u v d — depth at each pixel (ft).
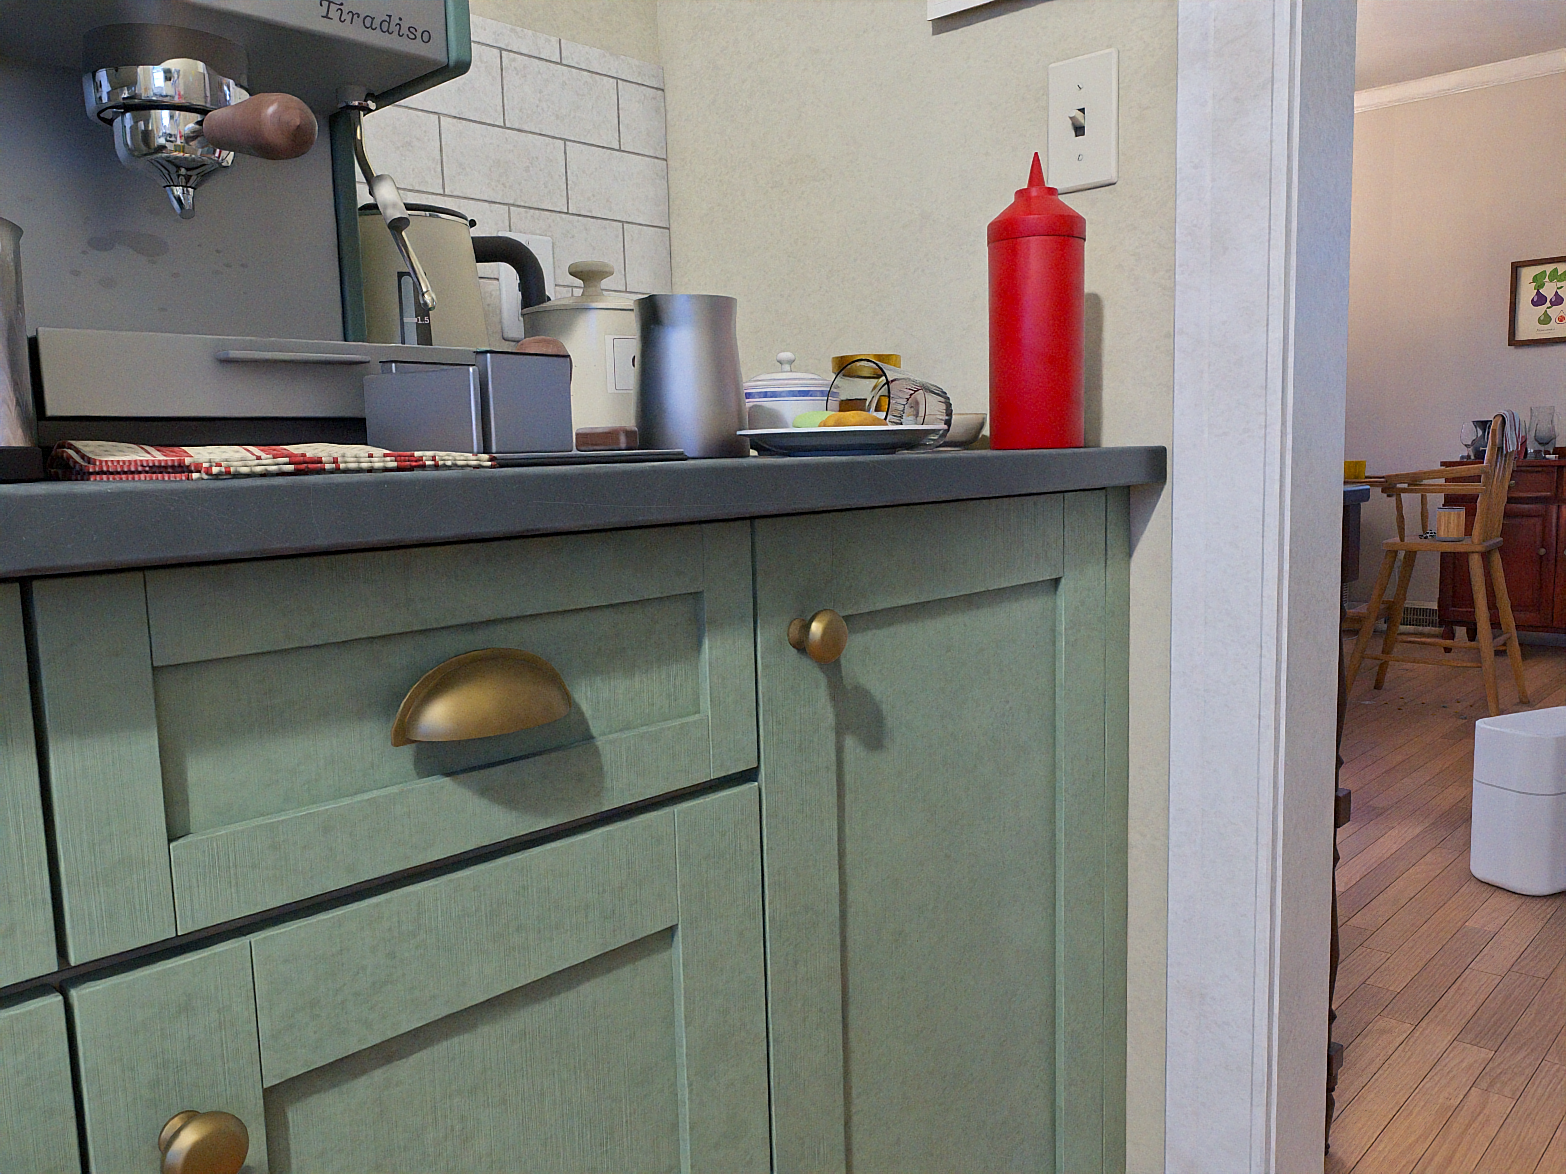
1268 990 3.421
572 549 2.123
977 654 3.098
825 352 4.326
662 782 2.311
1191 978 3.553
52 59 2.369
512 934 2.083
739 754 2.456
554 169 4.386
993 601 3.136
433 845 1.960
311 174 2.792
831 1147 2.753
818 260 4.302
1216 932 3.501
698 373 2.947
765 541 2.472
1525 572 15.988
